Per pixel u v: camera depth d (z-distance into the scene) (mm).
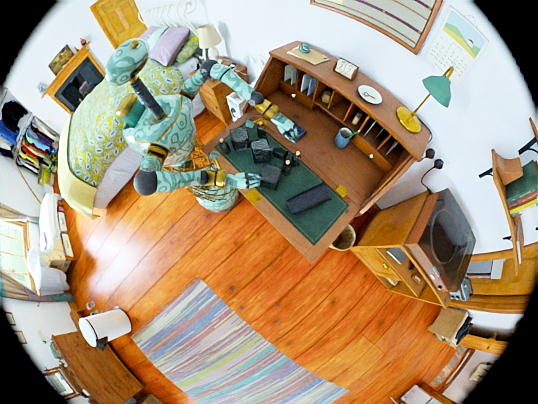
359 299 1245
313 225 710
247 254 1417
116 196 1634
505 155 177
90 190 1202
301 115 864
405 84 485
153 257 1433
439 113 429
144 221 1536
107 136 1099
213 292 1334
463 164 438
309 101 822
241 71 1210
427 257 519
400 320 1120
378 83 598
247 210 1518
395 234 773
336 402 859
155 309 1285
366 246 1009
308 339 1175
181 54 1149
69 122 1137
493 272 376
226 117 1558
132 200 1606
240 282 1354
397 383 802
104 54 1499
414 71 402
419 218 643
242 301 1307
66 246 1374
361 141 747
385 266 918
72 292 1272
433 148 559
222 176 566
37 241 1014
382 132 734
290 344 1171
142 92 422
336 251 1382
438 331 819
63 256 1176
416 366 838
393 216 951
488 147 262
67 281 1316
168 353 1134
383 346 1055
